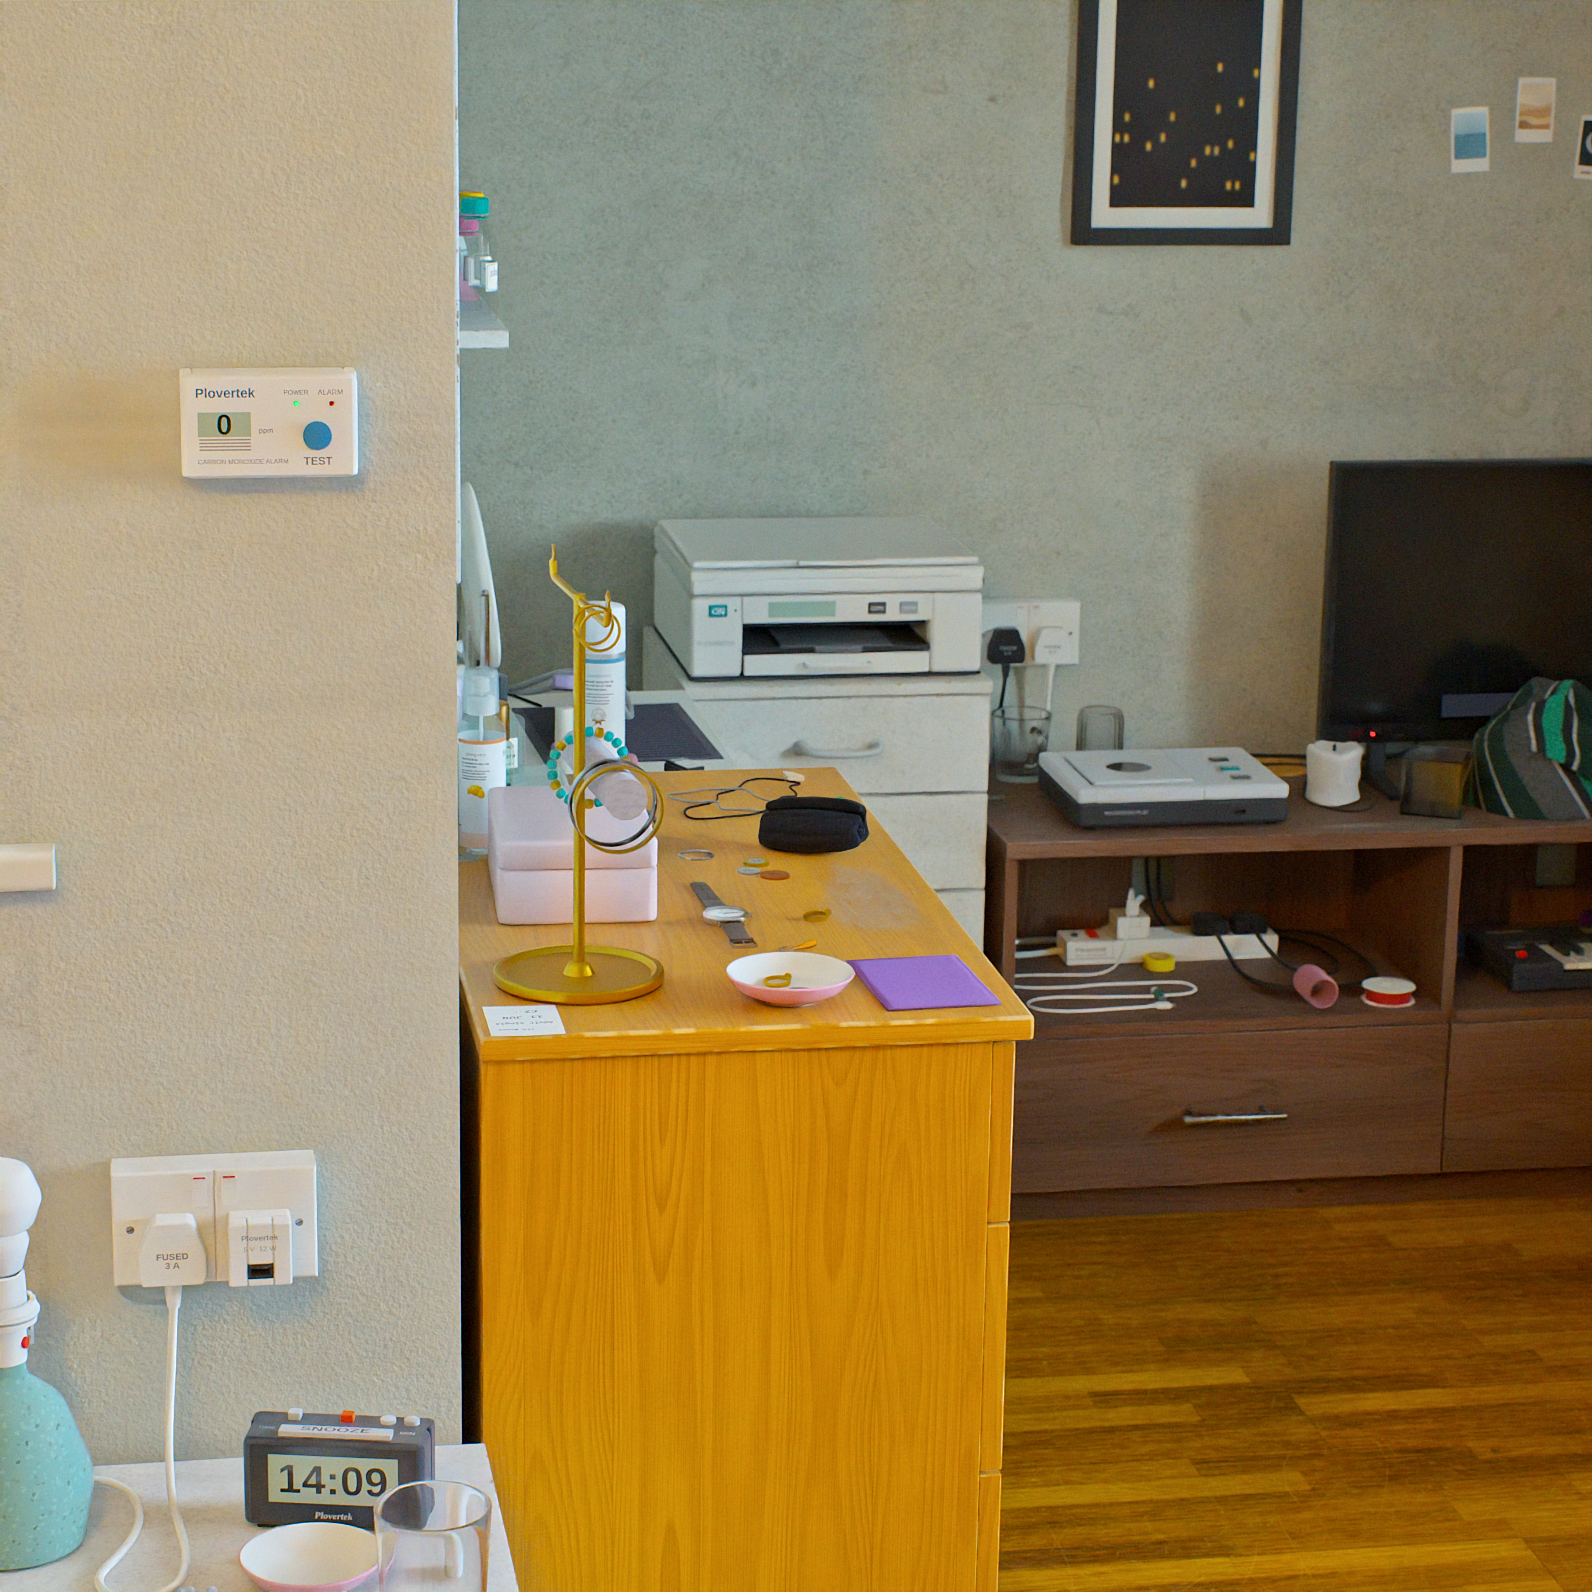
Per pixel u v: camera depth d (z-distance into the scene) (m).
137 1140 2.647
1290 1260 4.627
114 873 2.596
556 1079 2.711
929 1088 2.766
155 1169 2.624
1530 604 4.873
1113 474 4.947
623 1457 2.795
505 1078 2.704
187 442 2.493
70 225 2.481
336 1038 2.655
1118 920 4.913
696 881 3.098
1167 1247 4.663
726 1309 2.780
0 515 2.521
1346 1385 4.245
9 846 2.571
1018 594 4.964
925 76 4.770
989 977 2.852
